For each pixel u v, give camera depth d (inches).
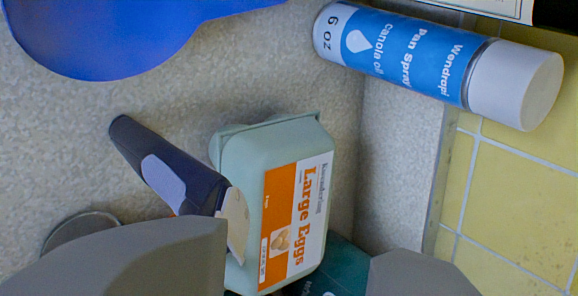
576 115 15.43
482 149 18.34
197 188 10.82
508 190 18.03
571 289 17.36
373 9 16.83
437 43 14.53
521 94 12.74
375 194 22.34
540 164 16.84
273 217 16.03
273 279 17.25
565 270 17.28
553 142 16.23
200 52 15.24
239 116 17.17
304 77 18.48
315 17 17.73
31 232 13.90
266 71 17.20
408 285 3.93
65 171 13.88
